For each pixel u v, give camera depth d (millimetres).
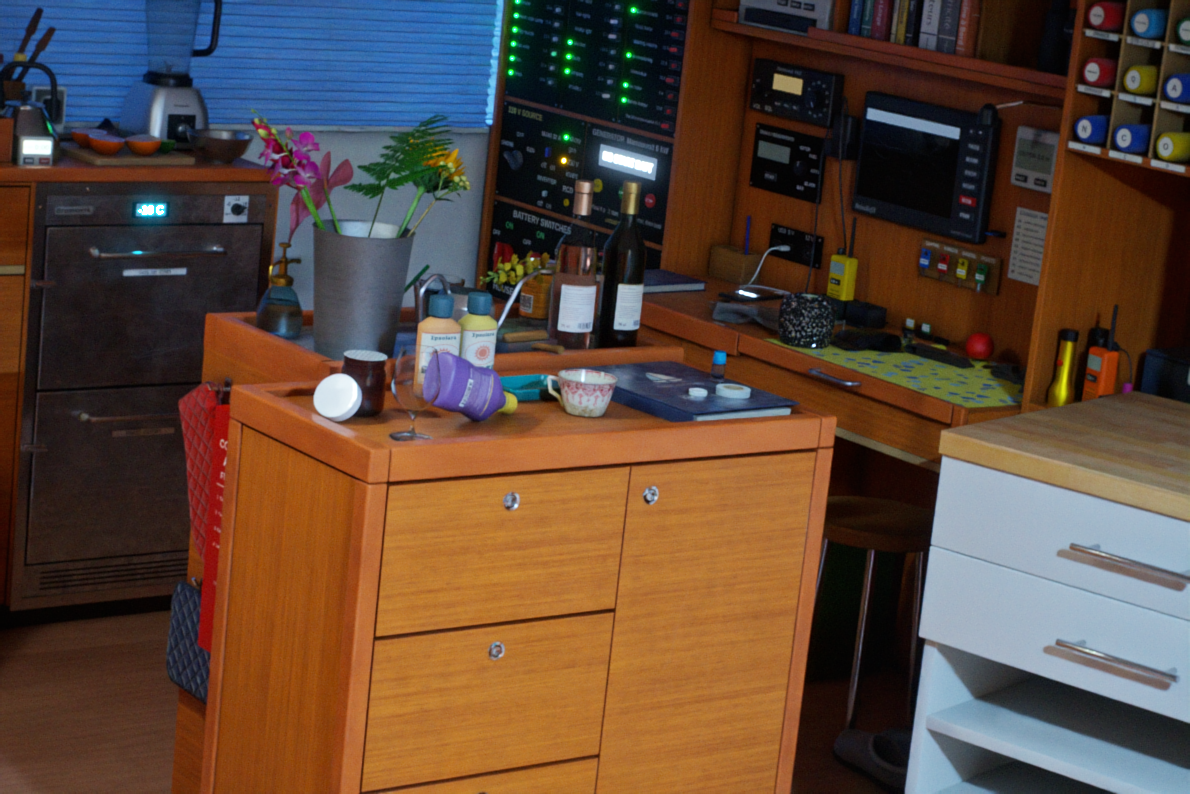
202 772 4339
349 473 3951
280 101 6518
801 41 6042
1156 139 5006
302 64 6541
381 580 3968
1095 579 4286
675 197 6351
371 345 4434
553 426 4229
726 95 6373
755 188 6396
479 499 4042
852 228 6028
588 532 4184
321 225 4399
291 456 4089
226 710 4280
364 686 3991
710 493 4318
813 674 6098
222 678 4285
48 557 5864
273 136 4403
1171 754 4475
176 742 4780
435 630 4067
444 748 4111
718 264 6420
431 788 4113
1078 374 5340
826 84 6131
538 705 4203
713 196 6420
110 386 5885
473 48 6824
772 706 4510
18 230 5650
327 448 3995
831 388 5526
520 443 4062
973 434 4419
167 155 5951
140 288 5849
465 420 4206
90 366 5819
